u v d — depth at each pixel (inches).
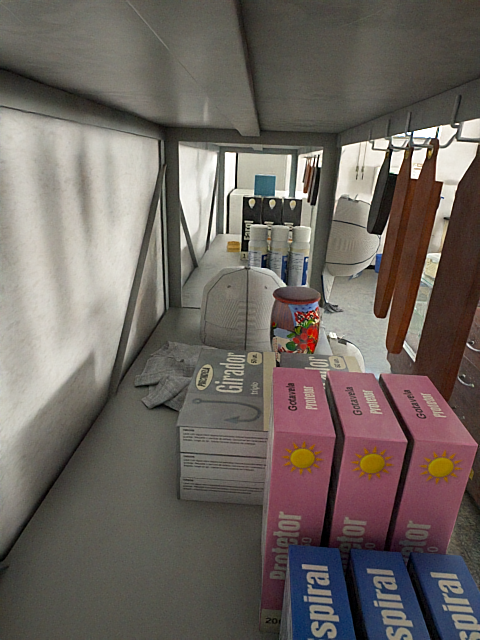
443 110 14.25
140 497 18.21
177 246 39.37
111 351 26.22
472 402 80.71
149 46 10.02
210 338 32.70
